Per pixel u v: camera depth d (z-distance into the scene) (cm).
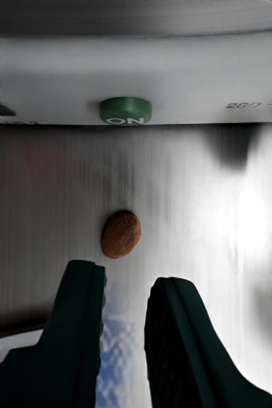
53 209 14.2
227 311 13.6
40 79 7.4
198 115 10.6
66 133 14.3
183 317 6.1
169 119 11.2
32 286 14.3
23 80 7.5
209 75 7.0
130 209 14.0
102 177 14.1
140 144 14.0
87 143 14.2
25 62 6.7
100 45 6.2
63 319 5.1
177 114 10.4
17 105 9.7
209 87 7.8
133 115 9.0
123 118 9.4
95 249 14.1
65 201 14.2
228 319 13.6
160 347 6.5
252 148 13.6
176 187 13.8
